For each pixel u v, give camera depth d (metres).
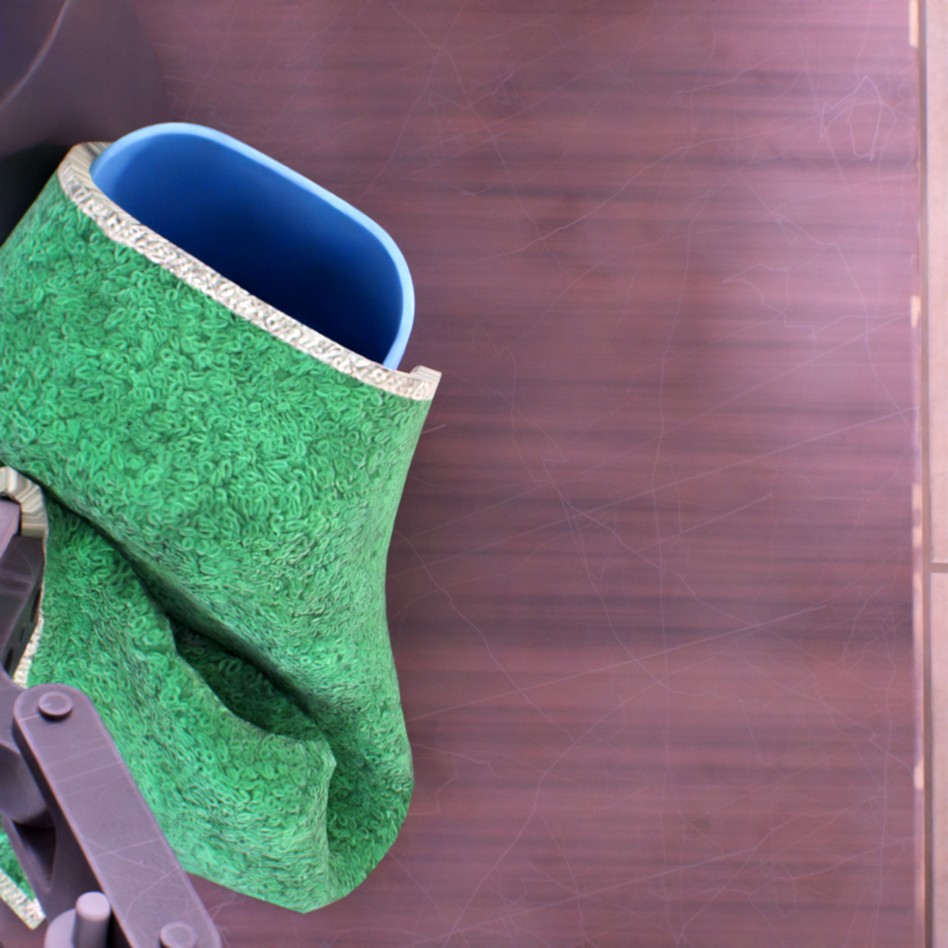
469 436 0.459
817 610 0.453
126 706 0.376
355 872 0.403
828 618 0.453
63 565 0.368
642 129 0.467
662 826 0.448
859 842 0.447
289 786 0.372
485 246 0.464
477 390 0.460
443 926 0.446
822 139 0.466
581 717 0.451
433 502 0.457
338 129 0.468
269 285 0.441
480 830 0.449
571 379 0.460
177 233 0.407
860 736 0.450
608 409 0.459
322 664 0.371
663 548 0.455
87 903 0.288
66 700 0.317
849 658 0.452
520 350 0.461
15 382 0.352
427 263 0.464
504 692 0.452
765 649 0.453
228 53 0.470
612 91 0.468
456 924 0.446
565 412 0.459
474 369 0.461
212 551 0.352
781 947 0.445
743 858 0.447
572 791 0.449
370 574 0.375
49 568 0.366
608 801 0.449
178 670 0.368
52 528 0.363
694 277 0.463
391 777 0.402
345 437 0.353
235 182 0.382
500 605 0.454
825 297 0.462
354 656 0.376
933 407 1.346
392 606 0.455
